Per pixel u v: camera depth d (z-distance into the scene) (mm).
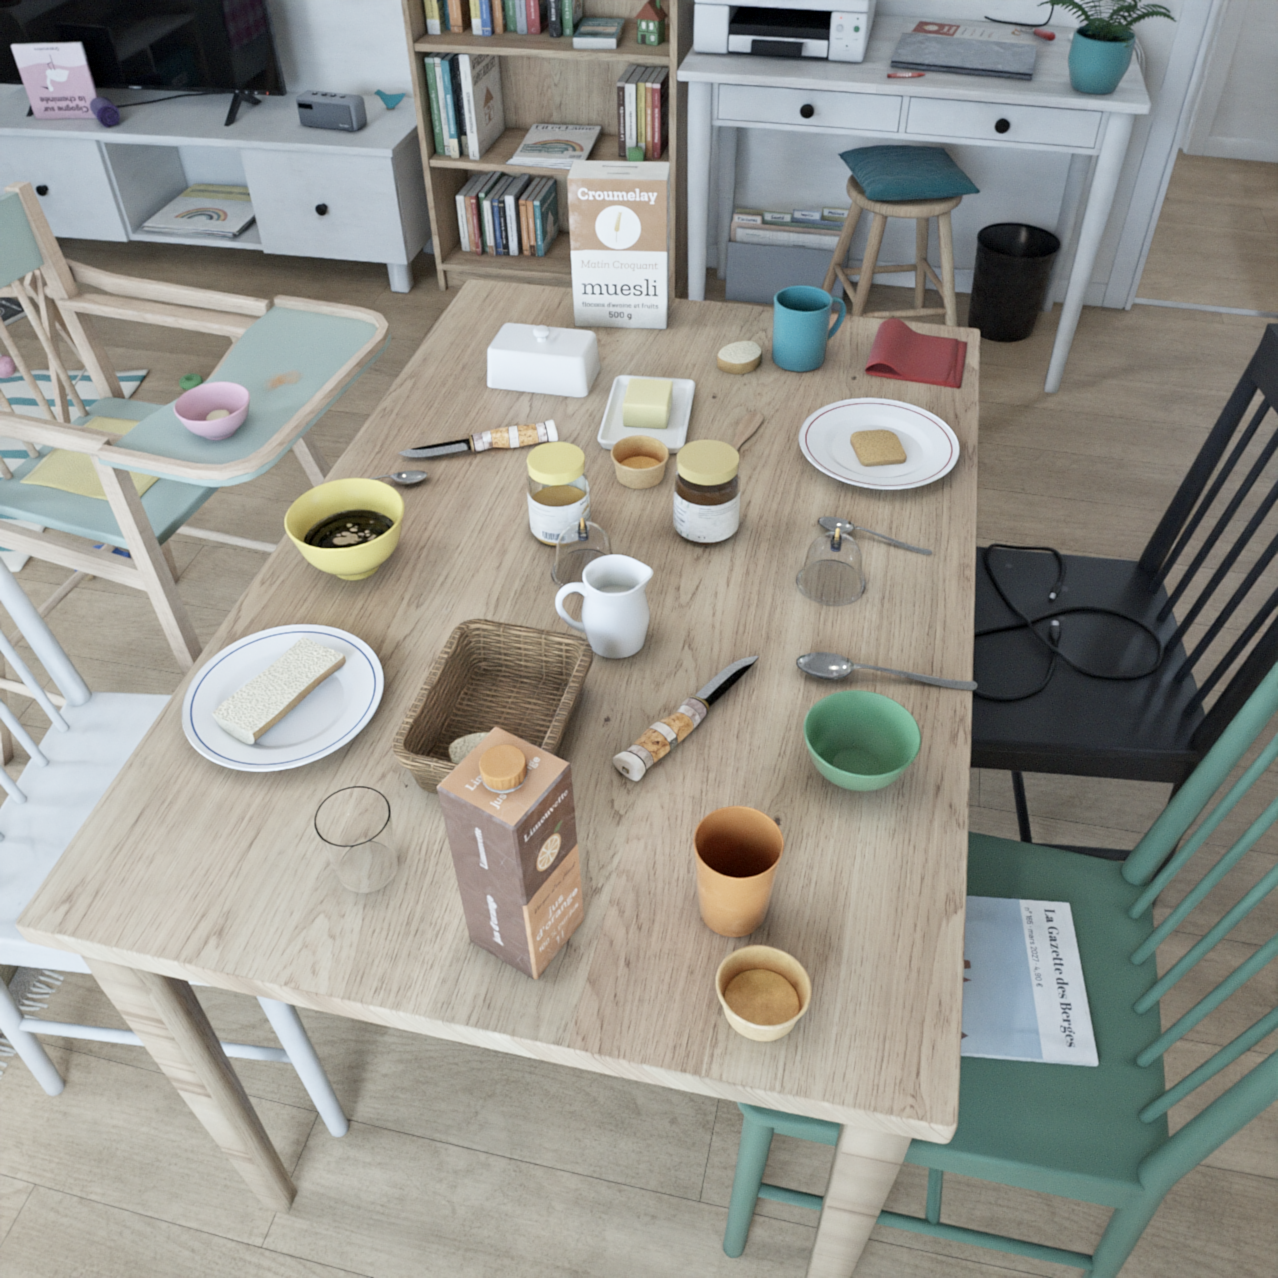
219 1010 1754
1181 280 3434
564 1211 1533
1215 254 3560
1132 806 2009
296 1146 1601
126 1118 1631
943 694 1186
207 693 1181
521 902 877
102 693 1616
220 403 1560
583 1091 1655
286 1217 1531
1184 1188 1536
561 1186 1558
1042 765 1569
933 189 2751
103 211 3406
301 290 3461
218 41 3145
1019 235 3147
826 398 1595
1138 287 3402
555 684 1194
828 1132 1158
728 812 966
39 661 2316
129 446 1525
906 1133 879
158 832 1073
